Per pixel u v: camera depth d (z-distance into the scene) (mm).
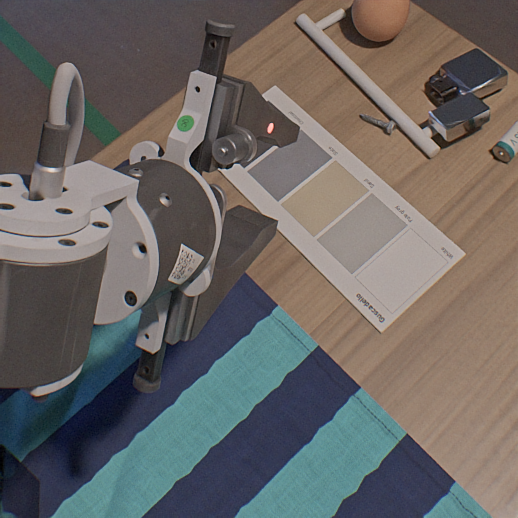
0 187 301
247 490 503
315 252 590
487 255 584
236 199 620
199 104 381
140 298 332
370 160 633
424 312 562
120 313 337
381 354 547
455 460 508
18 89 1637
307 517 493
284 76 684
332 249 590
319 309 567
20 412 537
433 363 542
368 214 605
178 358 552
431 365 542
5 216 280
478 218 601
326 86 676
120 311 337
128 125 1573
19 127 1584
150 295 338
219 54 381
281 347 553
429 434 517
